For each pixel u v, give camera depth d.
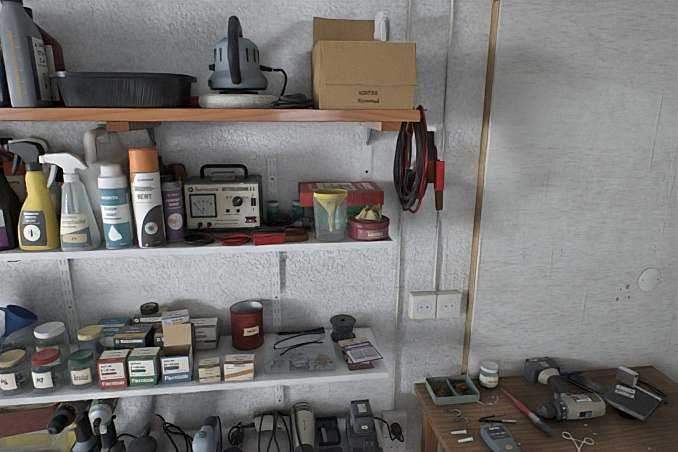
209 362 1.234
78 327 1.410
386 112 1.076
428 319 1.574
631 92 1.399
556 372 1.527
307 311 1.506
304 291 1.487
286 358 1.344
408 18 1.306
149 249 1.102
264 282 1.461
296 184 1.394
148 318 1.341
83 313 1.409
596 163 1.444
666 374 1.699
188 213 1.216
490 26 1.346
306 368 1.280
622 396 1.412
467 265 1.541
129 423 1.525
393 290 1.528
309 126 1.355
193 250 1.117
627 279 1.570
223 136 1.330
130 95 1.005
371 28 1.301
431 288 1.545
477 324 1.536
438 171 1.158
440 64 1.359
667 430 1.339
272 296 1.464
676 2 1.346
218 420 1.566
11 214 1.085
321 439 1.506
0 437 1.325
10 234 1.081
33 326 1.398
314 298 1.498
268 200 1.395
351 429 1.461
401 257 1.501
